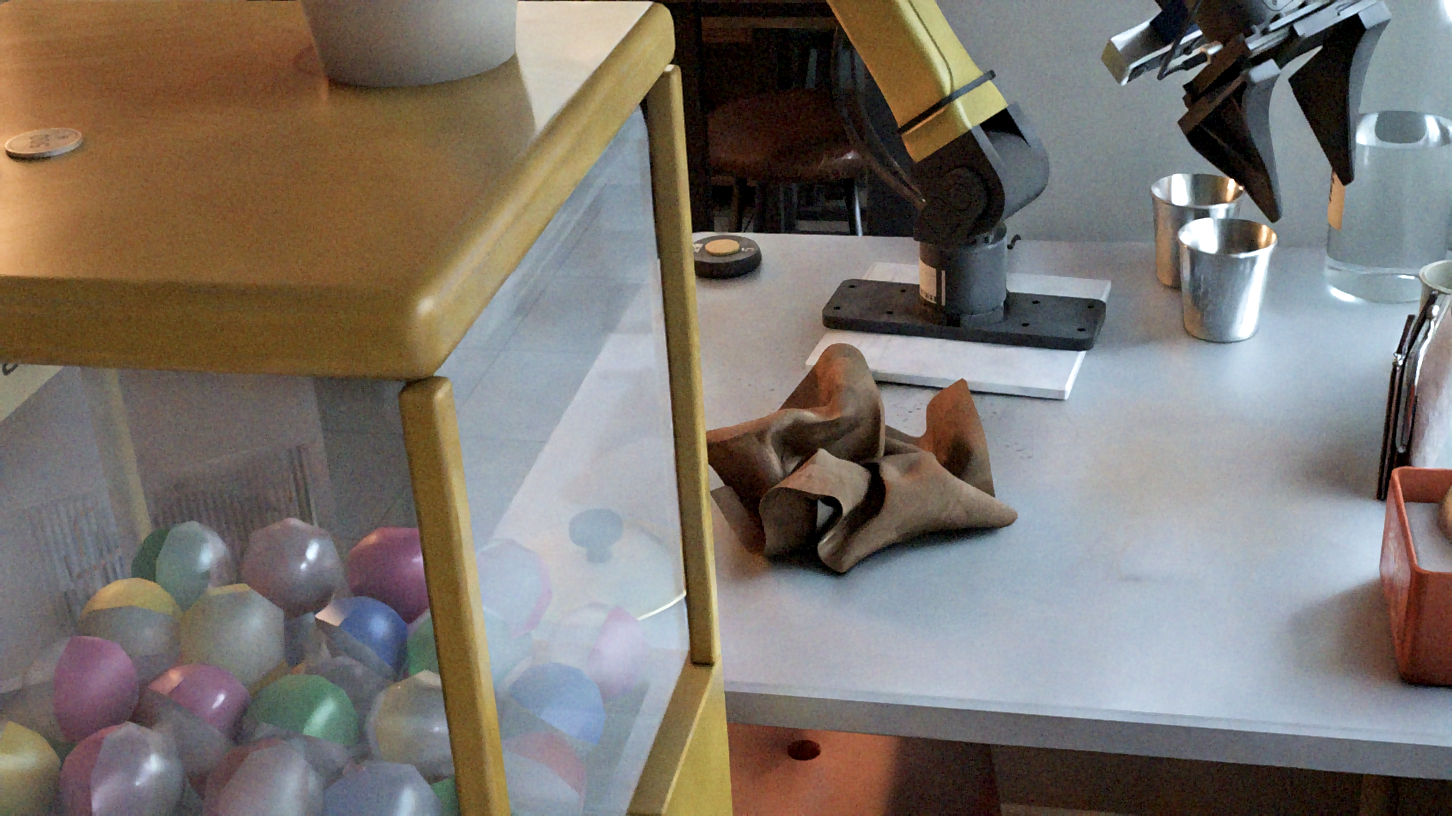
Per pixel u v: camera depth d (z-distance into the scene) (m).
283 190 0.637
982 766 1.415
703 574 0.946
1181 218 1.430
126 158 0.675
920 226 1.349
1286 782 1.836
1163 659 1.039
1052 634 1.066
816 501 1.153
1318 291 1.447
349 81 0.738
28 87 0.758
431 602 0.600
